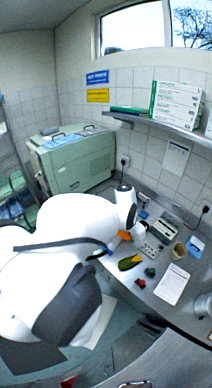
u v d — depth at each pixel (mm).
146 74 545
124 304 1081
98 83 821
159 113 508
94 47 642
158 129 710
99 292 122
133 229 580
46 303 84
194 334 284
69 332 69
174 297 476
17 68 775
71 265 129
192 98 358
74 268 125
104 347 695
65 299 90
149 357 244
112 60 617
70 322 75
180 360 183
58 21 491
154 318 665
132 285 556
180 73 412
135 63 538
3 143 1181
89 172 989
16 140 1290
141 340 439
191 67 349
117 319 952
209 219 686
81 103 1099
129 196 479
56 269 117
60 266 122
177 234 767
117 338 720
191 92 345
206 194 647
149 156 867
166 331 343
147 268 603
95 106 993
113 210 247
